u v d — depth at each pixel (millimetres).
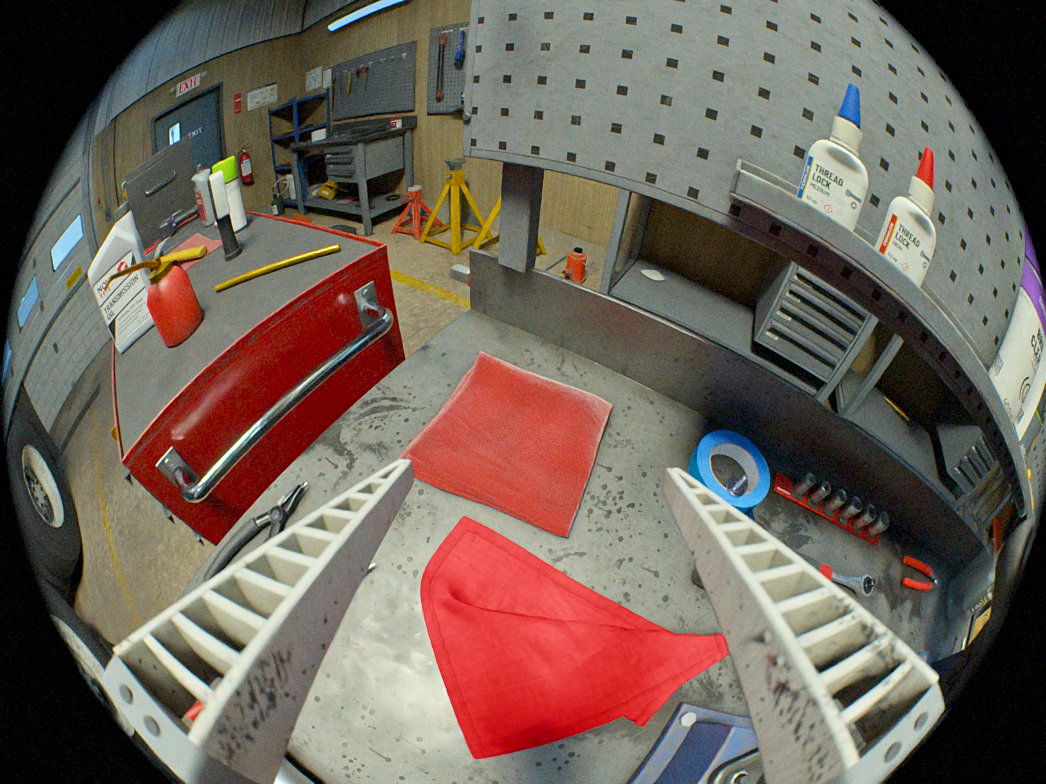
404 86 2119
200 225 743
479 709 207
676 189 254
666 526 331
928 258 101
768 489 337
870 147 118
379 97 2282
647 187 267
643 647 242
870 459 304
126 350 335
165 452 280
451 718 199
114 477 949
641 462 381
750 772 94
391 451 366
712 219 254
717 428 420
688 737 171
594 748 184
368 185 3153
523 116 272
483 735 190
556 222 2490
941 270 122
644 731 192
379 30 1731
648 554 311
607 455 385
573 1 160
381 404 407
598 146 262
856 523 310
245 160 2485
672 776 135
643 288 2005
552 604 276
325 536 68
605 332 440
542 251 2532
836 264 205
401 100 2236
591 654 241
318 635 50
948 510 215
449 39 1664
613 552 312
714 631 255
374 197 2931
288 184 3198
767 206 143
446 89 2025
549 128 271
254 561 54
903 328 184
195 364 328
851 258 127
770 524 330
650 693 216
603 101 229
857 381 1691
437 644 243
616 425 413
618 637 250
